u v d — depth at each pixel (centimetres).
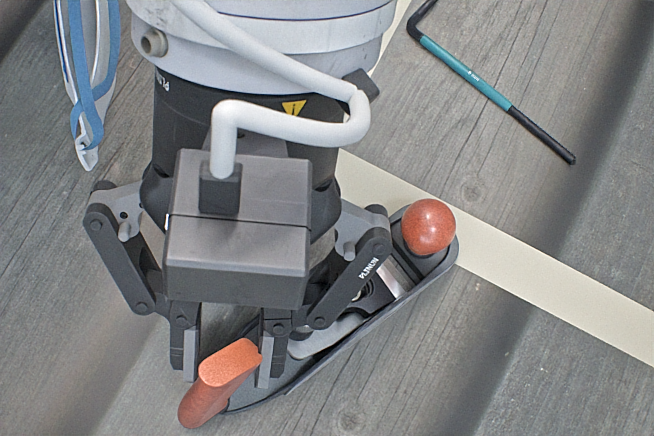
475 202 49.8
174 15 27.8
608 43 53.1
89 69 51.4
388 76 52.0
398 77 52.0
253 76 28.7
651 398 46.5
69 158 50.1
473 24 53.2
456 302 48.0
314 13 27.5
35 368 46.4
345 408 46.2
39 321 47.2
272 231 25.7
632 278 48.6
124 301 47.6
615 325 47.7
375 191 49.8
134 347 46.9
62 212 49.1
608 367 47.1
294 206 26.3
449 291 48.2
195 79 29.1
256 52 25.9
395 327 47.6
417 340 47.4
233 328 47.4
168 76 31.3
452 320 47.7
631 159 50.8
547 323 47.8
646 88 52.2
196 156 26.9
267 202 26.3
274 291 25.9
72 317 47.3
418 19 52.7
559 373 46.9
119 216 37.0
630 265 48.8
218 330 47.3
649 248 49.1
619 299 48.2
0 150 50.1
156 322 47.4
